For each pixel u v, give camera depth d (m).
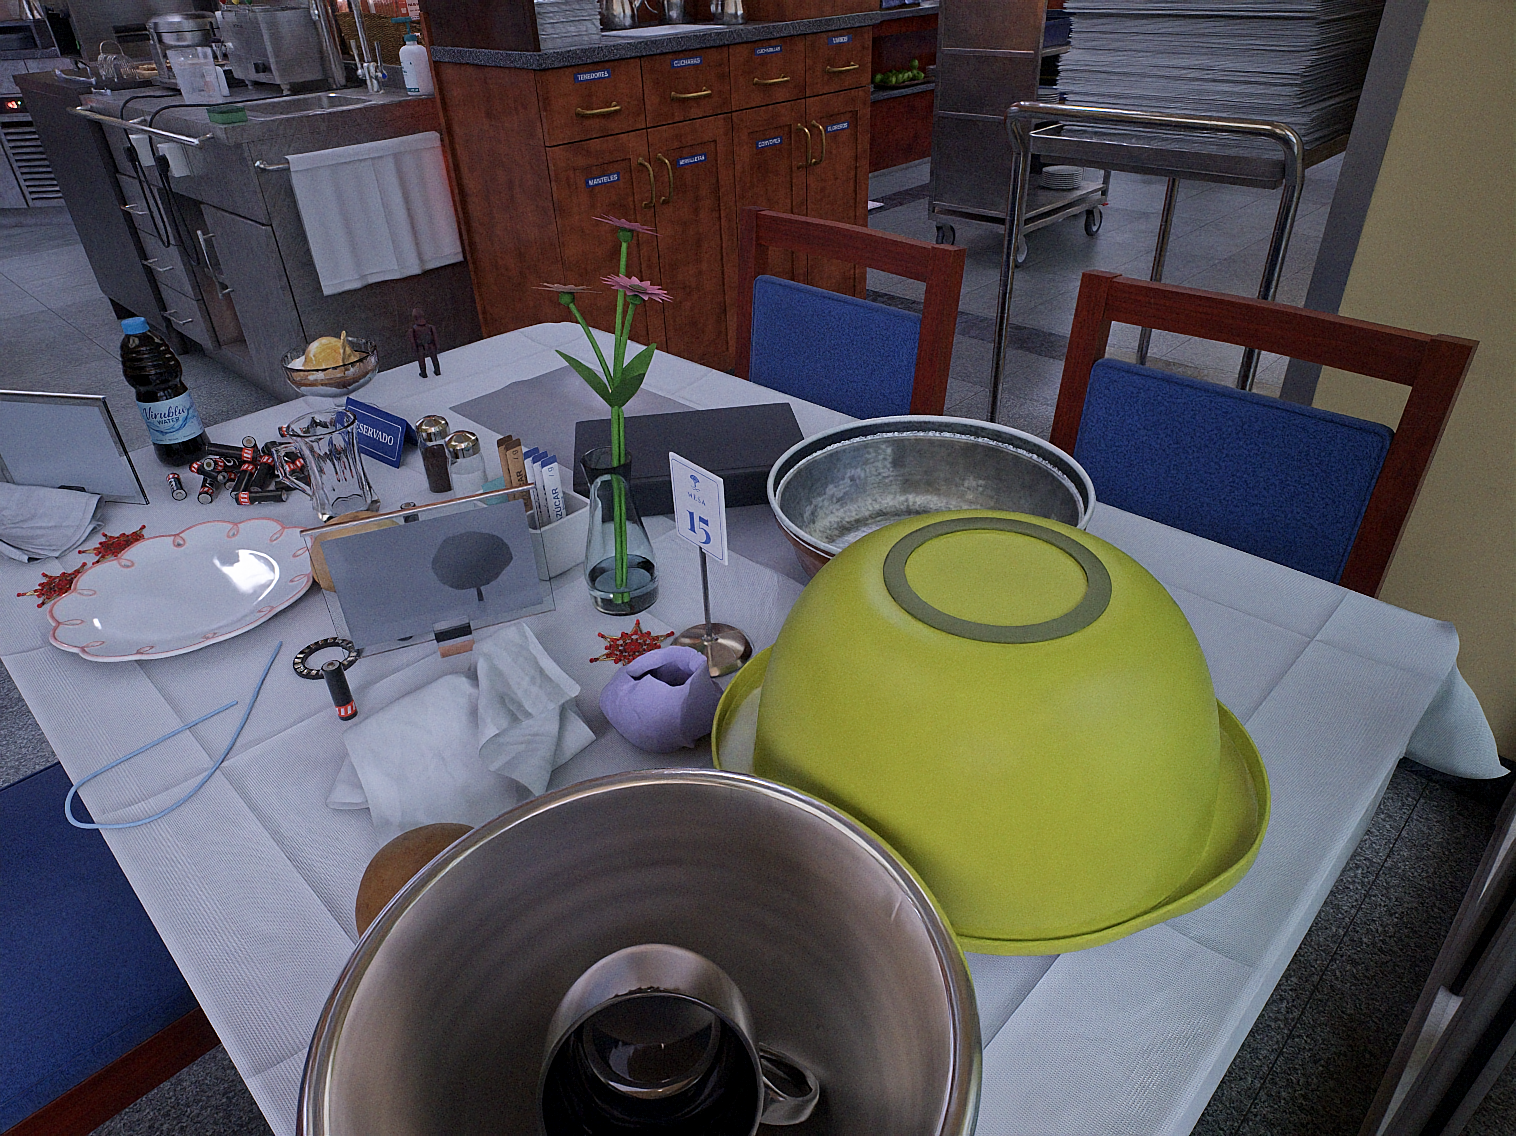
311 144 2.533
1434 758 0.815
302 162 2.479
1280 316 1.054
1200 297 1.103
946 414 2.944
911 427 0.962
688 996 0.418
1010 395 3.044
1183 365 3.193
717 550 0.719
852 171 3.137
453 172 2.658
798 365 1.547
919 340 1.364
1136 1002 0.520
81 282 4.570
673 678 0.724
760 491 0.975
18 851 0.993
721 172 2.738
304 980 0.551
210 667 0.800
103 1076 0.840
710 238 2.808
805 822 0.485
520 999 0.489
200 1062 1.301
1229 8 1.425
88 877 0.966
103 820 0.650
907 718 0.481
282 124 2.468
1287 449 1.072
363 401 1.265
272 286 2.648
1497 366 1.335
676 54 2.492
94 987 0.855
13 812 1.035
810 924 0.497
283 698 0.763
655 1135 0.465
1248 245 4.322
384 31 3.616
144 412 1.082
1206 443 1.136
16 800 1.052
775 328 1.557
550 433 1.157
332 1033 0.390
